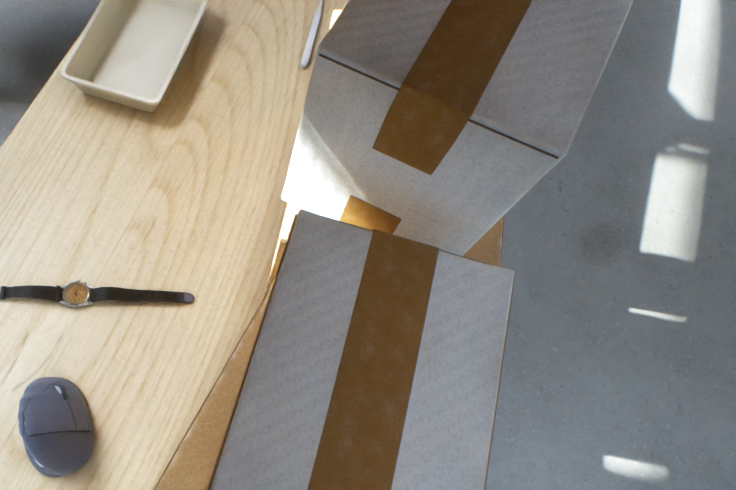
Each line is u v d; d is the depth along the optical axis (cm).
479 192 29.5
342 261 28.3
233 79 65.3
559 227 93.0
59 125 62.2
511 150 26.2
